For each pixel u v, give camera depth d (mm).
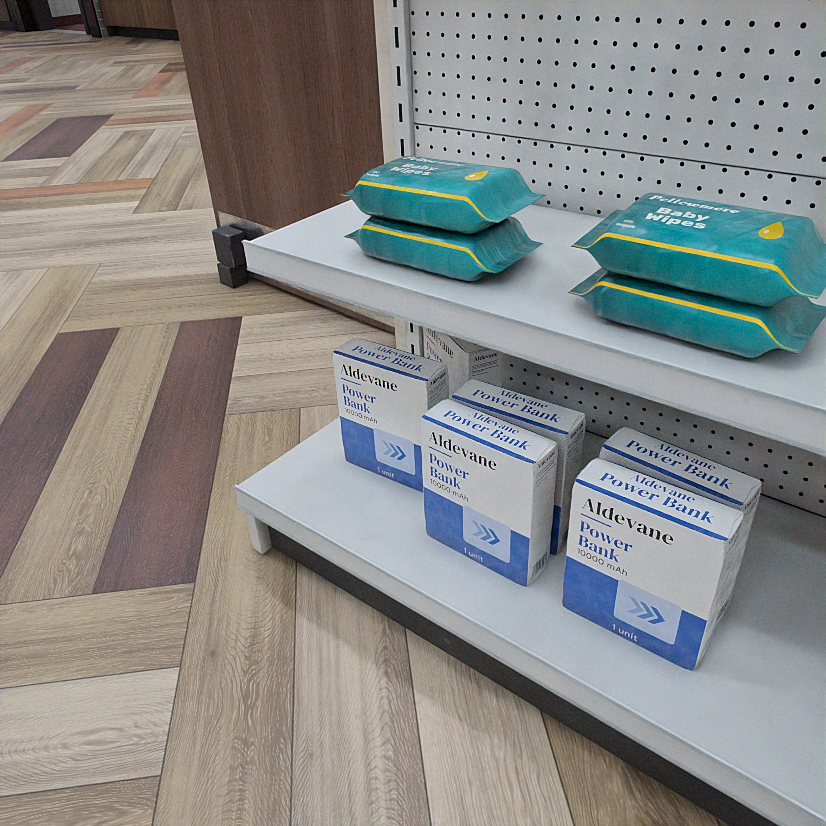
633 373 668
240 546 1173
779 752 703
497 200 771
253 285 2030
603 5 847
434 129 1071
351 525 996
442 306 778
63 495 1300
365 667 971
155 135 3602
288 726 905
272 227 1877
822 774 684
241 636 1023
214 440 1420
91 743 897
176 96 4439
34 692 962
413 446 1007
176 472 1341
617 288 685
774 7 745
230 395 1555
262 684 956
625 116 890
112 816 822
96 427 1476
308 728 901
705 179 865
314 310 1881
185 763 870
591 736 853
